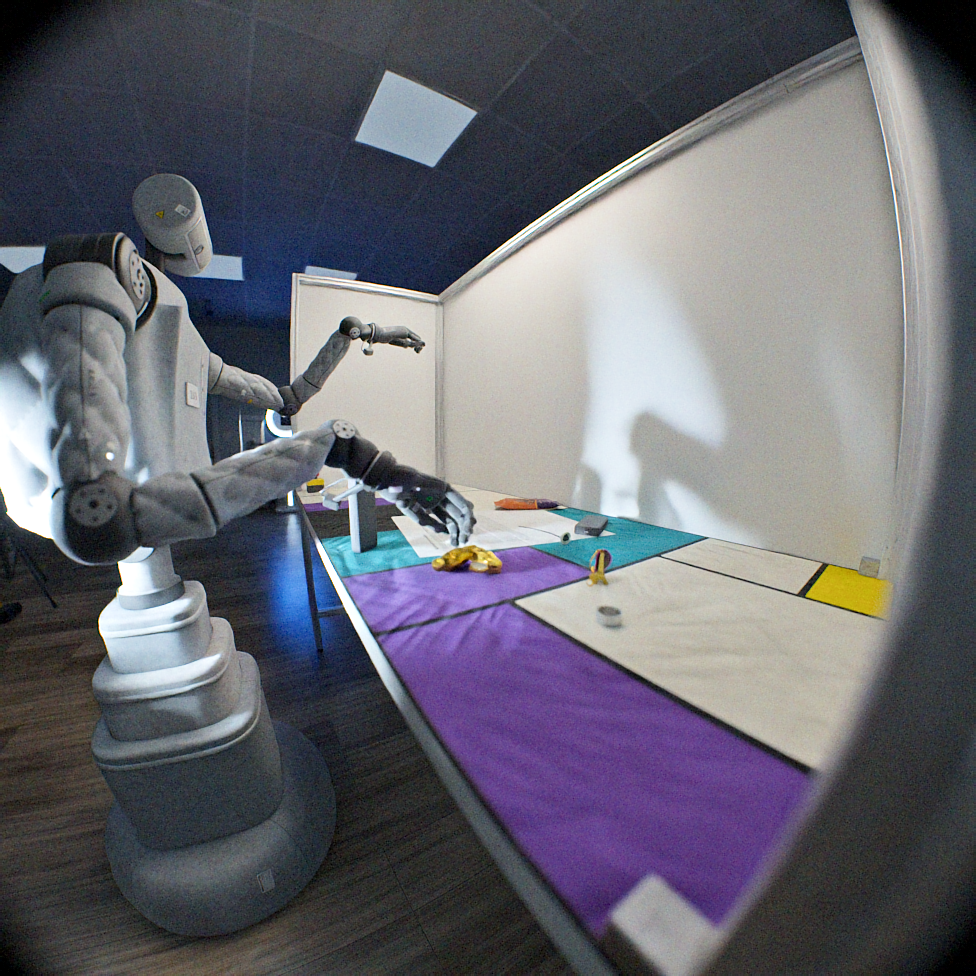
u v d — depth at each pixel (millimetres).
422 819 793
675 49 994
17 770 638
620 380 858
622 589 447
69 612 1634
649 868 119
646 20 886
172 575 591
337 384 1486
